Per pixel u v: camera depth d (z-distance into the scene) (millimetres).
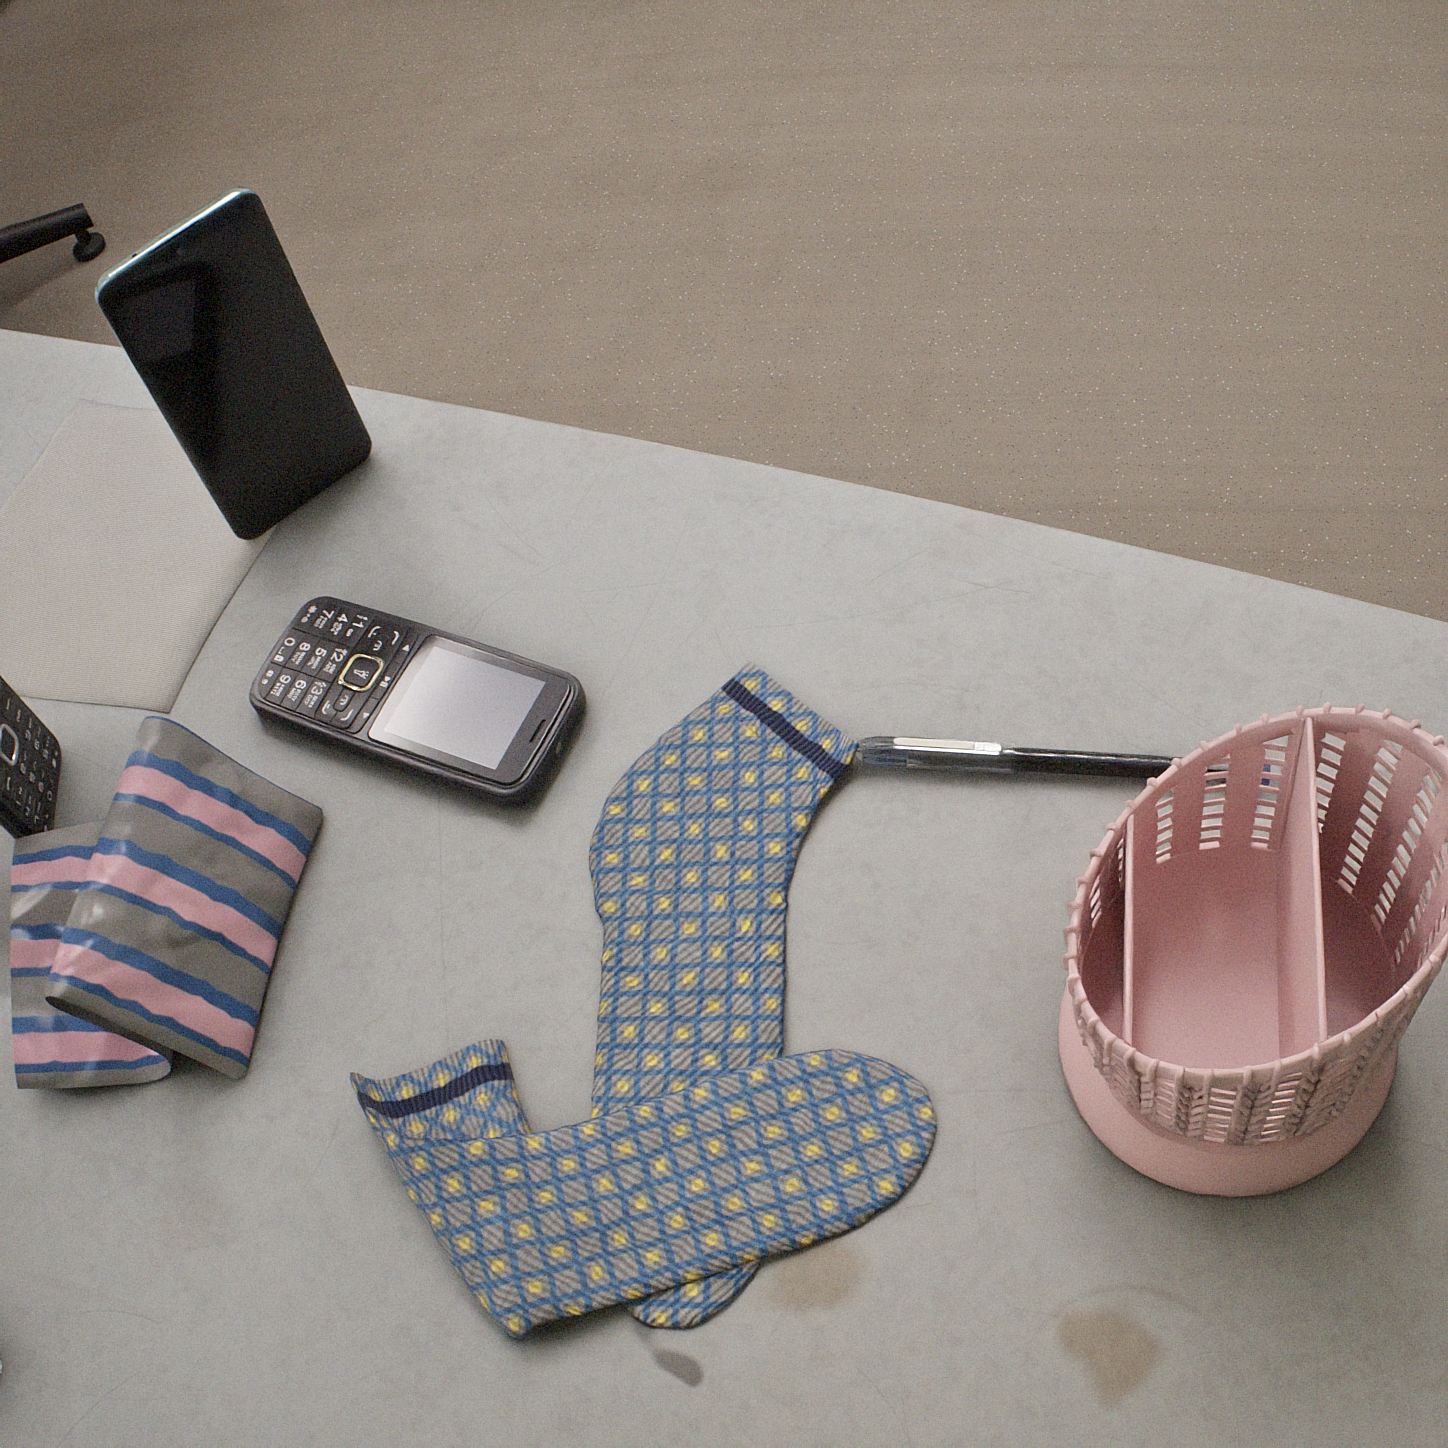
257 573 641
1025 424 1704
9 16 2158
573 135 1932
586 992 560
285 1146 533
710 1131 531
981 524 648
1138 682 615
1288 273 1807
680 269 1815
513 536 647
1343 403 1719
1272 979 536
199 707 612
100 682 618
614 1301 505
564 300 1797
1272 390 1726
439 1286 513
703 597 633
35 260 1875
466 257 1835
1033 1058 550
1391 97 1955
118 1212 521
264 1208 523
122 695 615
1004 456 1684
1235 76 1970
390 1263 516
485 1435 492
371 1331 506
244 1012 543
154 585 639
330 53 2041
